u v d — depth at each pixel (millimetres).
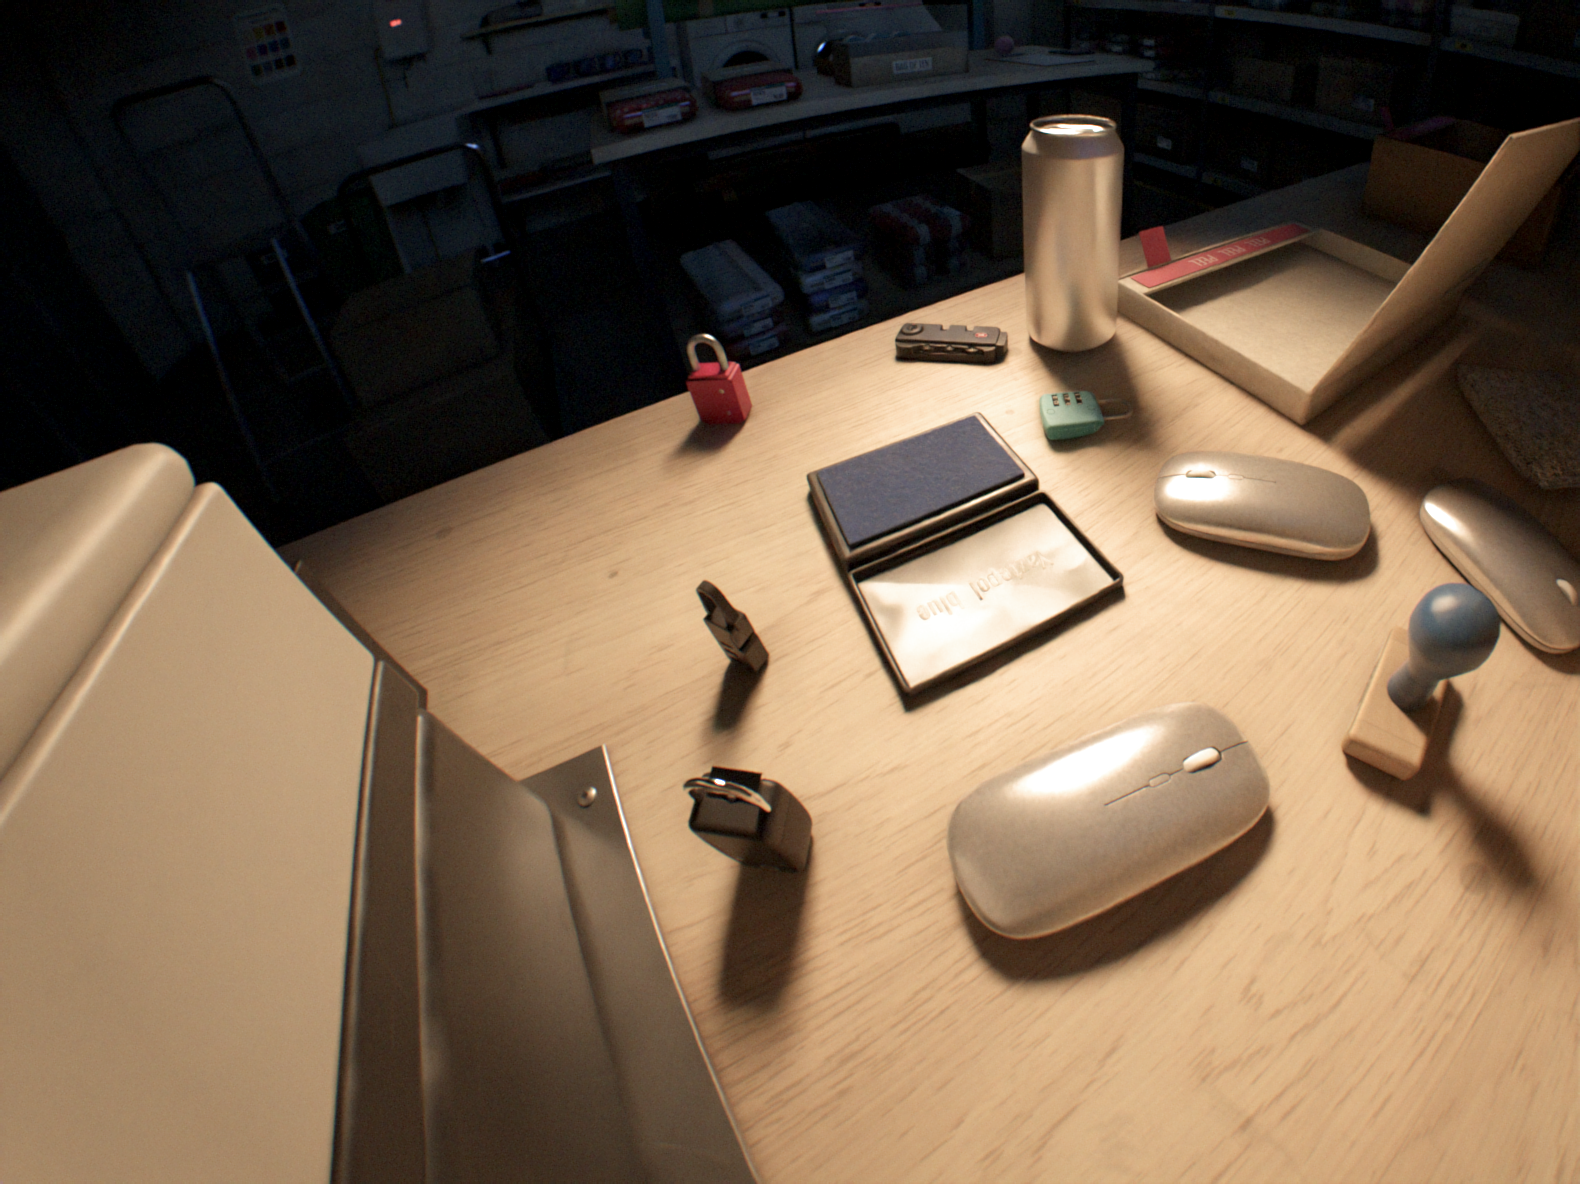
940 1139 87
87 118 1162
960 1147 85
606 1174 56
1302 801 178
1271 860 161
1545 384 371
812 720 203
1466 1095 86
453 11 2371
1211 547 289
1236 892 152
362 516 245
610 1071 80
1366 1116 87
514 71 2738
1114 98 3802
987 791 172
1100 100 3894
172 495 55
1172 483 307
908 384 405
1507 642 226
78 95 1110
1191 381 413
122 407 1061
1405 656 212
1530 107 2462
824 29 3403
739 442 346
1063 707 216
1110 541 293
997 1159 83
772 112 1326
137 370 1162
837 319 1762
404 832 76
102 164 1256
